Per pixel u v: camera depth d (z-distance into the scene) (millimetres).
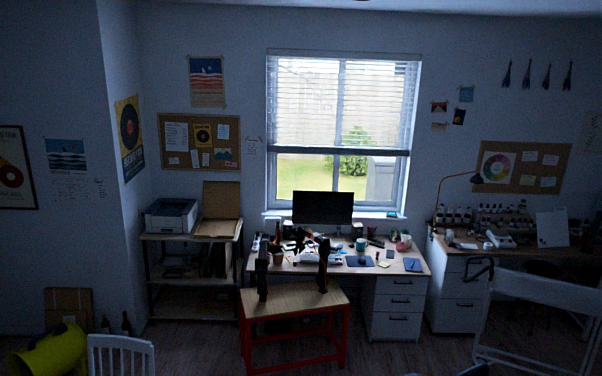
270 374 3283
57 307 3418
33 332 3571
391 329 3593
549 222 3576
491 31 3428
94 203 3190
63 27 2759
